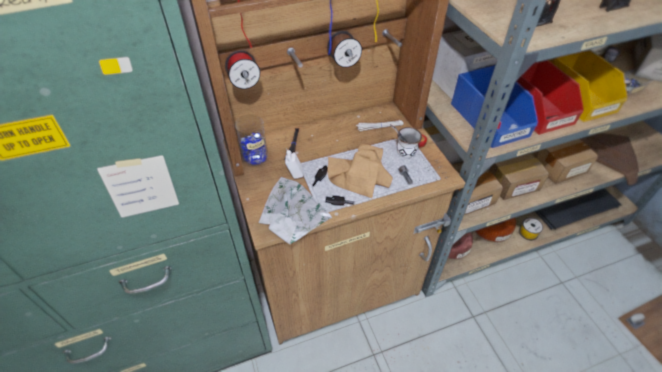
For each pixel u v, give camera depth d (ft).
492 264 6.661
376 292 5.845
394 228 4.778
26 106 2.354
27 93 2.306
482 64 4.781
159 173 3.010
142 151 2.831
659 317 6.332
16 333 3.720
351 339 6.195
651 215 7.202
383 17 4.528
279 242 4.118
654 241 7.274
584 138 6.348
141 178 2.986
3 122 2.373
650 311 6.395
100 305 3.853
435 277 6.194
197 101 2.707
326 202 4.311
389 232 4.803
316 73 4.740
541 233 6.920
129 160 2.842
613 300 6.582
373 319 6.394
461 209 5.008
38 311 3.614
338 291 5.415
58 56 2.228
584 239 7.333
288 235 4.078
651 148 6.352
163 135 2.799
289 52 4.340
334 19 4.344
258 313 5.013
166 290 4.043
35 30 2.105
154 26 2.289
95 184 2.888
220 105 3.895
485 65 4.813
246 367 5.939
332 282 5.183
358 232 4.572
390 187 4.477
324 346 6.129
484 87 4.984
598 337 6.198
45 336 3.896
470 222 5.460
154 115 2.671
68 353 4.160
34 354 4.035
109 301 3.857
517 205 5.642
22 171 2.628
